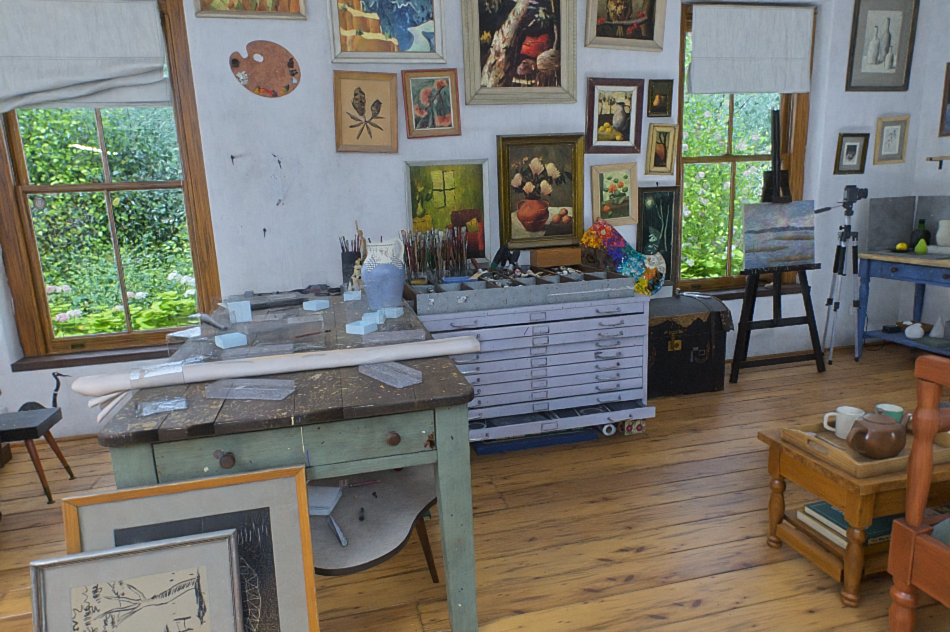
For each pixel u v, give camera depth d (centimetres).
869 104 417.0
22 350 337.6
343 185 347.6
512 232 373.4
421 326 239.0
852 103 413.8
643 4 364.2
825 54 405.1
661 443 301.2
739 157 418.9
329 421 155.0
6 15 301.1
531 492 258.2
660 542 218.3
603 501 248.3
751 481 259.5
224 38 319.4
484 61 349.6
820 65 409.9
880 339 458.8
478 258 371.4
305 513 152.7
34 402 332.2
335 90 333.1
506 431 282.4
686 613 181.8
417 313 278.1
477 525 234.5
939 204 403.7
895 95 420.4
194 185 341.4
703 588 192.6
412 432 160.3
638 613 182.7
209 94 322.8
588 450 296.8
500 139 356.2
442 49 342.5
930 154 423.1
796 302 434.6
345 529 178.6
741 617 179.3
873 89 412.2
